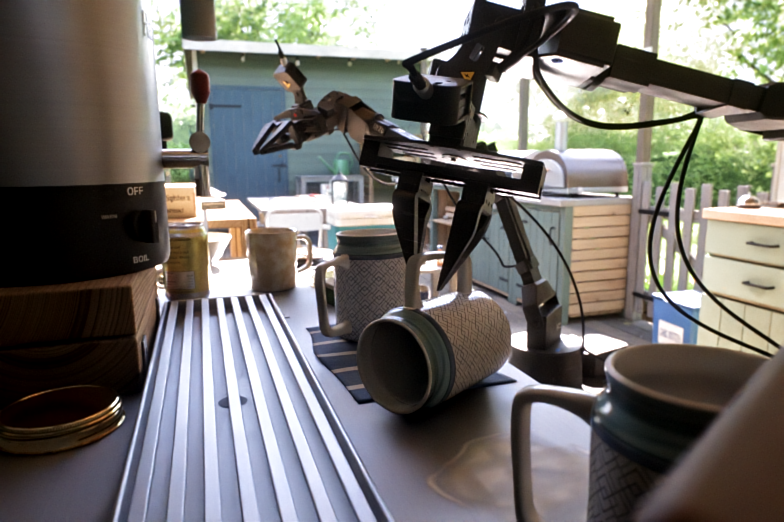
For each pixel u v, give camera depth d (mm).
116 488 366
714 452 90
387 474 380
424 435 433
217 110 7083
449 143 442
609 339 1105
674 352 264
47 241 492
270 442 380
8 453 410
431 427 446
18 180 476
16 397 483
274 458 359
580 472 380
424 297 3314
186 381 486
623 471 217
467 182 454
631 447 213
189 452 403
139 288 550
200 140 608
